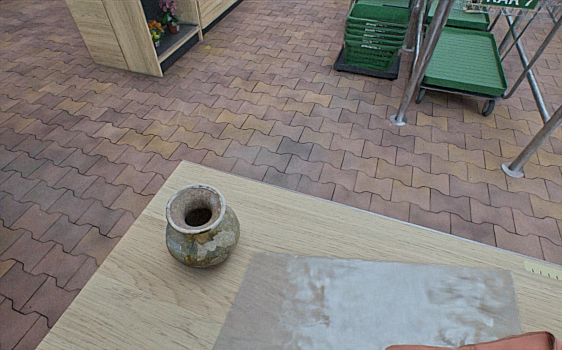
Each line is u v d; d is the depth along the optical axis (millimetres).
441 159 1828
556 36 2886
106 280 437
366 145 1918
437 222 1535
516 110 2137
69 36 3015
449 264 447
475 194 1650
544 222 1528
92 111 2189
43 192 1696
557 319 395
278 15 3299
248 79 2449
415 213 1573
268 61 2637
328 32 3004
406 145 1913
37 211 1610
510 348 370
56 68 2602
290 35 2970
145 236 484
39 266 1404
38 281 1357
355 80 2419
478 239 1469
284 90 2338
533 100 2213
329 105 2203
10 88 2403
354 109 2167
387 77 2377
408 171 1767
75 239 1496
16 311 1272
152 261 455
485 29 2657
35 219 1577
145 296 421
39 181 1751
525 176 1731
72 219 1574
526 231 1495
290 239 477
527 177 1726
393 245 468
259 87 2370
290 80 2431
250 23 3169
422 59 1725
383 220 498
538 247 1437
